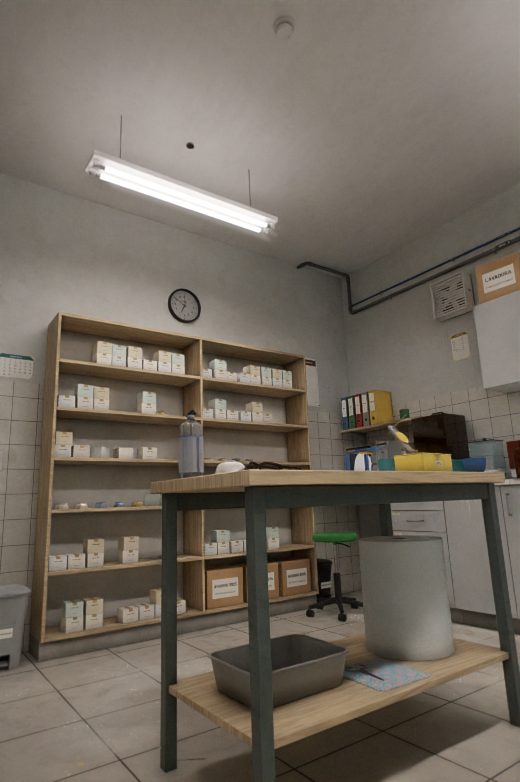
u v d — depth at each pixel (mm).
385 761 1543
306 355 4655
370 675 1594
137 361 3353
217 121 2975
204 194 3041
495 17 2388
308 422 4092
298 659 1715
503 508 2949
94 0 2241
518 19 2402
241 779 1471
